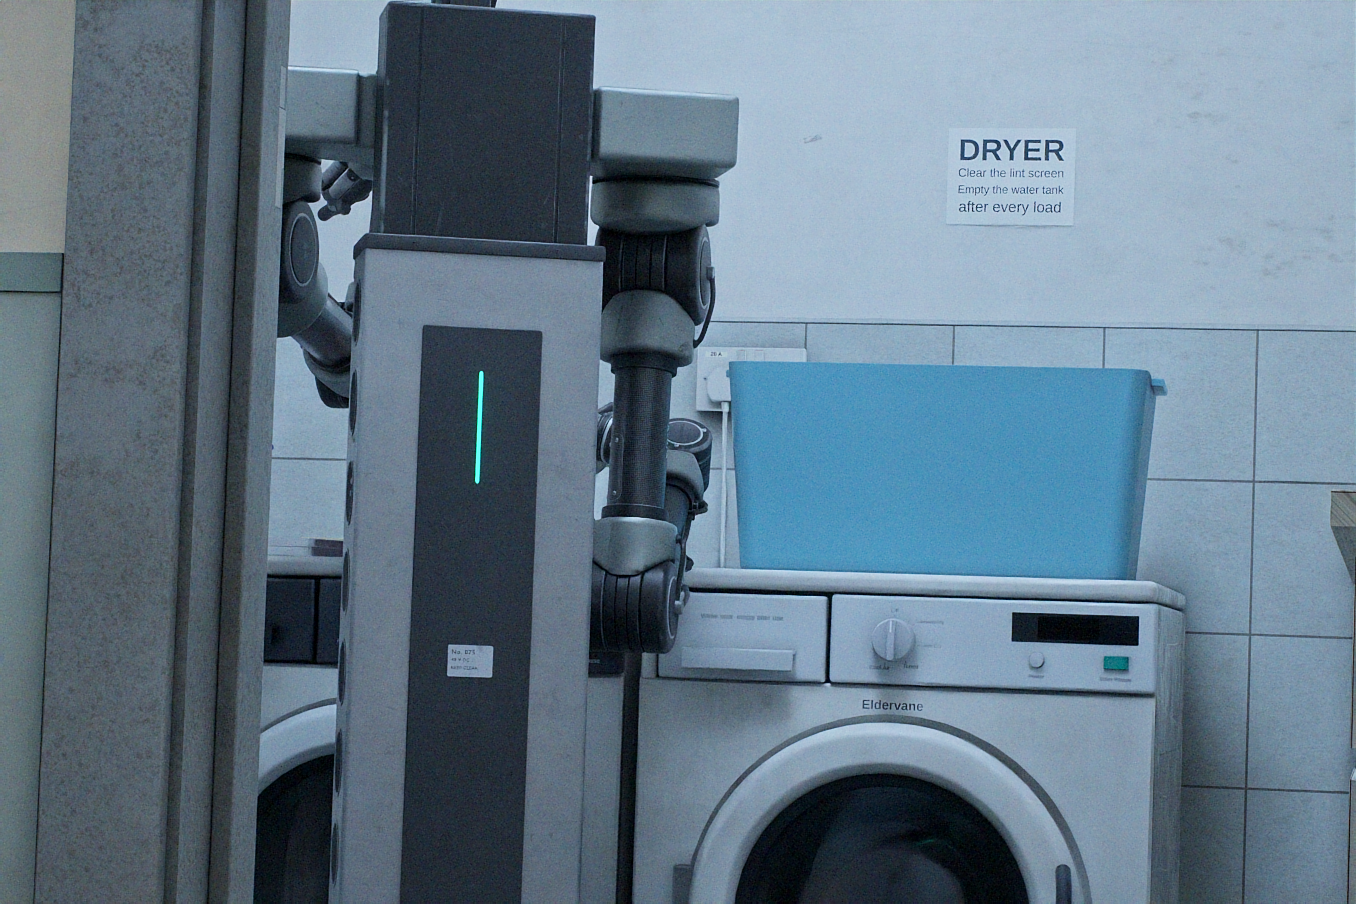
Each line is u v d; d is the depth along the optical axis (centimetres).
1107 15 459.1
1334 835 445.8
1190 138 455.8
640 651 371.2
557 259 353.7
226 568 177.6
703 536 465.4
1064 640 393.3
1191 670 450.9
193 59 173.7
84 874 171.9
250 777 179.2
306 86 359.7
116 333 173.5
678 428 401.1
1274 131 453.6
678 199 375.6
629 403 374.5
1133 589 392.1
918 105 463.5
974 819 392.0
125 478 172.9
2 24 177.1
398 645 348.6
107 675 172.4
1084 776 392.4
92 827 172.0
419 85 353.7
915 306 461.8
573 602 352.2
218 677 177.3
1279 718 448.2
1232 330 452.7
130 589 172.4
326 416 477.4
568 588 352.2
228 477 177.9
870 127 464.7
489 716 349.8
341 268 478.7
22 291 175.8
